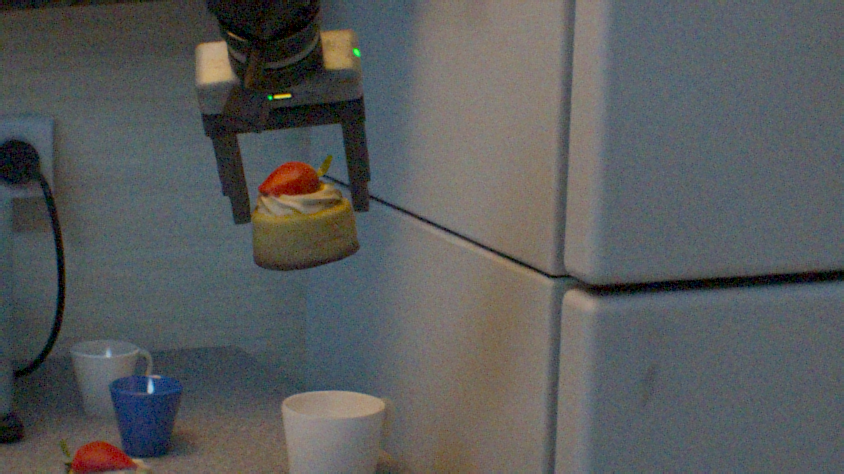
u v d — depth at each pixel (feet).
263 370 6.802
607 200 5.236
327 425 5.535
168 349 7.098
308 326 7.097
